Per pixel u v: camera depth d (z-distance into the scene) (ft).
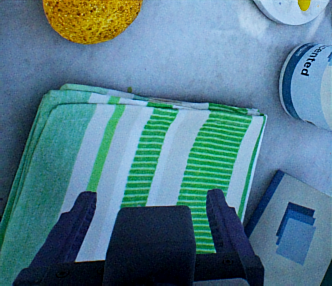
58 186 0.903
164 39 1.124
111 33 0.915
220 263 0.522
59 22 0.841
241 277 0.496
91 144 0.957
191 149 1.179
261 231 1.359
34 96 0.893
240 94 1.353
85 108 0.923
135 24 1.060
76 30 0.856
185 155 1.170
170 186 1.136
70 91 0.891
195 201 1.192
